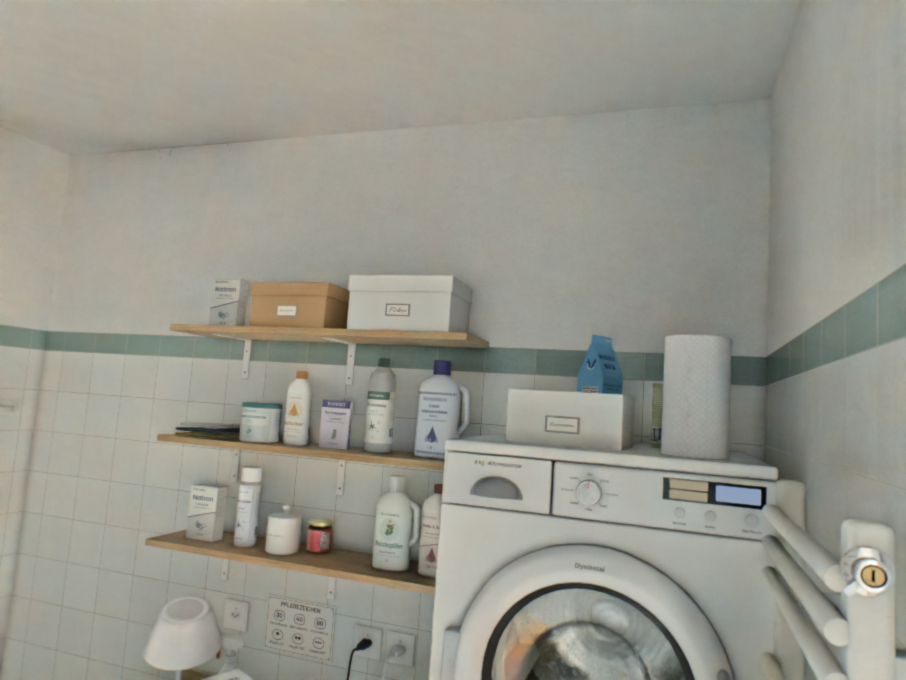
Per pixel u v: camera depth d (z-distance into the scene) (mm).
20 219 2326
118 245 2375
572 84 1703
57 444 2351
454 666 1179
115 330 2331
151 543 1902
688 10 1362
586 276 1808
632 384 1731
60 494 2318
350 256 2057
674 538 1115
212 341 2186
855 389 810
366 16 1461
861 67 837
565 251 1836
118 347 2314
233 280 2018
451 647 1185
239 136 2205
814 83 1140
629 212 1791
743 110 1727
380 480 1930
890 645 499
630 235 1783
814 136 1125
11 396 2312
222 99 1931
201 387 2178
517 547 1198
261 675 1978
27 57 1754
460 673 1159
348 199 2085
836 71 976
